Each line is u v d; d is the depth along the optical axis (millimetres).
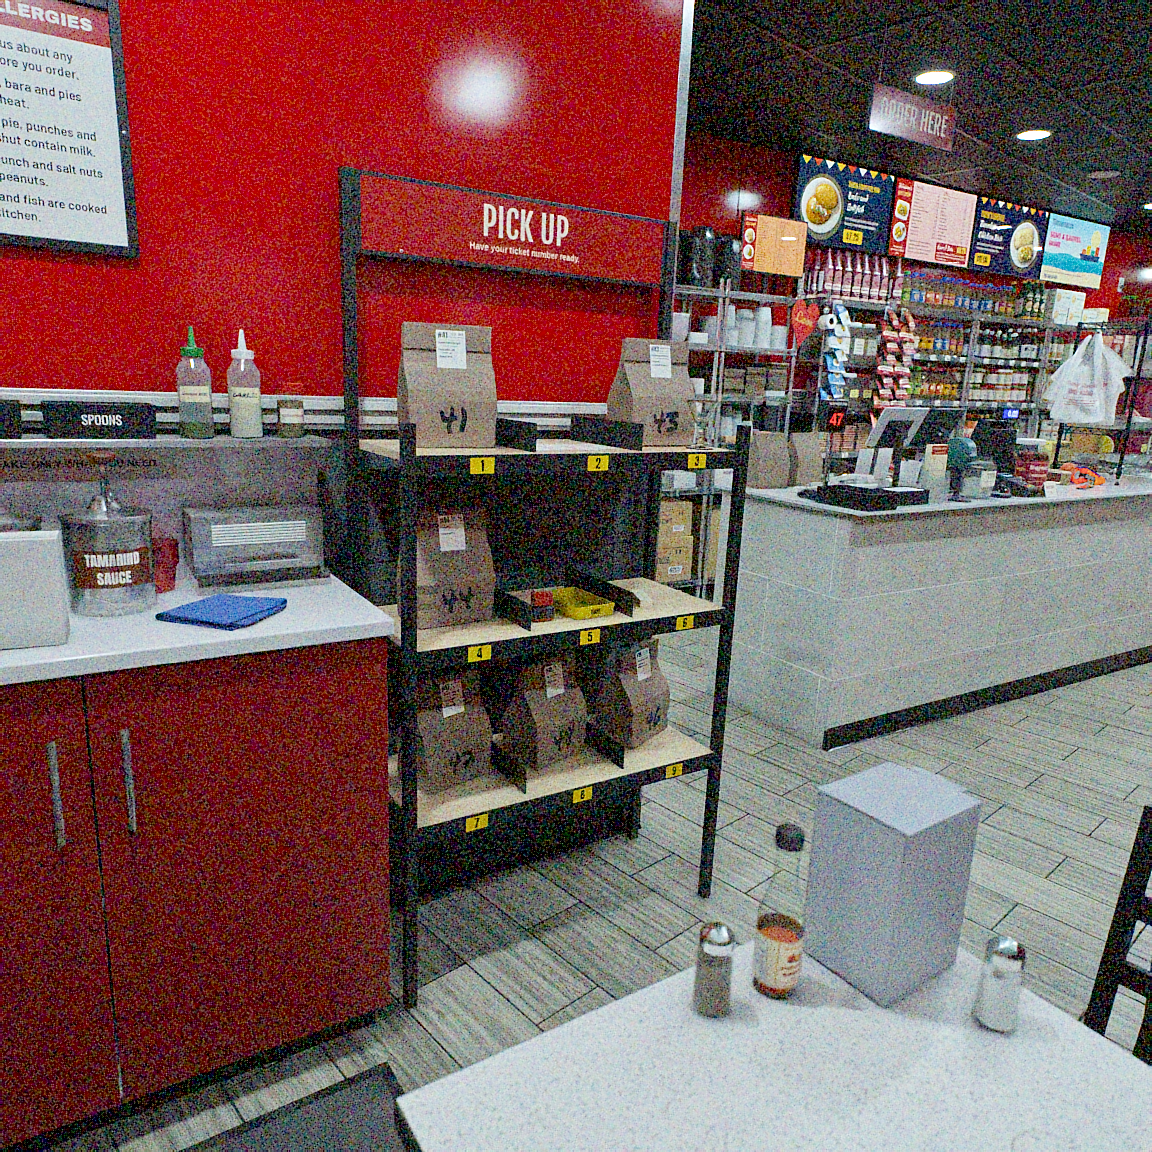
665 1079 731
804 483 3565
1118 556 4058
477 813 1805
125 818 1355
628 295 2167
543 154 1963
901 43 3546
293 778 1489
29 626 1279
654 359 1998
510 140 1915
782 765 3058
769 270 5071
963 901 868
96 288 1565
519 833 2365
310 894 1557
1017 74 3844
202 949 1471
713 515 5137
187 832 1412
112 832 1350
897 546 3161
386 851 1621
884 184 5630
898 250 5837
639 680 2179
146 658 1307
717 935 788
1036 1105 723
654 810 2700
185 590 1641
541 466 1700
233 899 1481
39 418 1548
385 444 1762
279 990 1567
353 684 1510
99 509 1446
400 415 1780
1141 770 3152
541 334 2061
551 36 1913
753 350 5447
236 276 1682
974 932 2165
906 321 5528
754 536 3410
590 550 2280
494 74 1864
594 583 2067
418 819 1773
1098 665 4186
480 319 1970
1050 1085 745
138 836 1372
